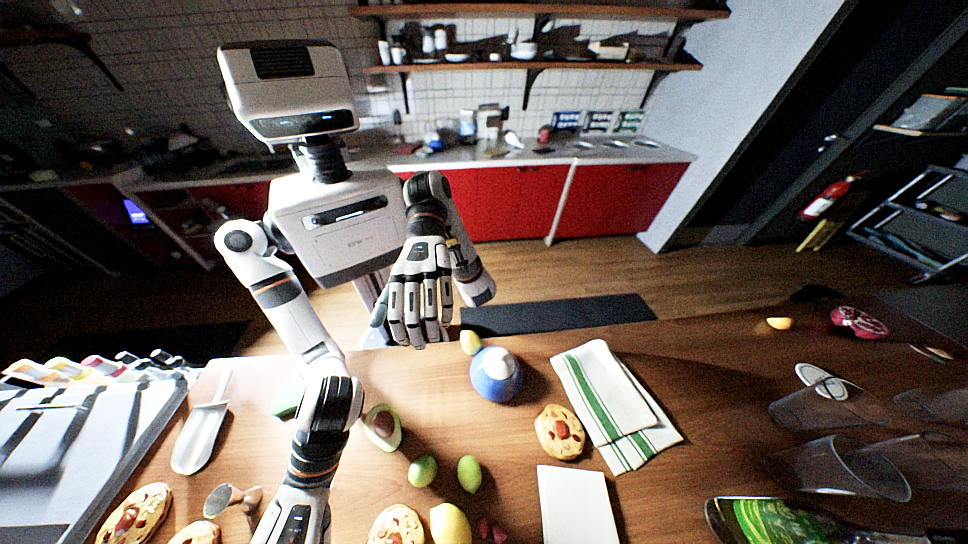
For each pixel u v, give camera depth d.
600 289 1.813
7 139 1.345
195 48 1.487
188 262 1.998
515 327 1.571
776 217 1.932
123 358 0.556
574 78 1.823
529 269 2.003
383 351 0.641
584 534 0.362
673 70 1.668
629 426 0.487
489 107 1.923
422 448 0.475
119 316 1.686
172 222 1.764
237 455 0.464
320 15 1.451
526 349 0.637
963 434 0.442
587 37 1.648
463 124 1.793
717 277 1.878
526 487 0.425
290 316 0.487
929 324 0.644
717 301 1.690
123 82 1.559
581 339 0.655
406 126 1.968
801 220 1.989
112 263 1.913
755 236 2.084
